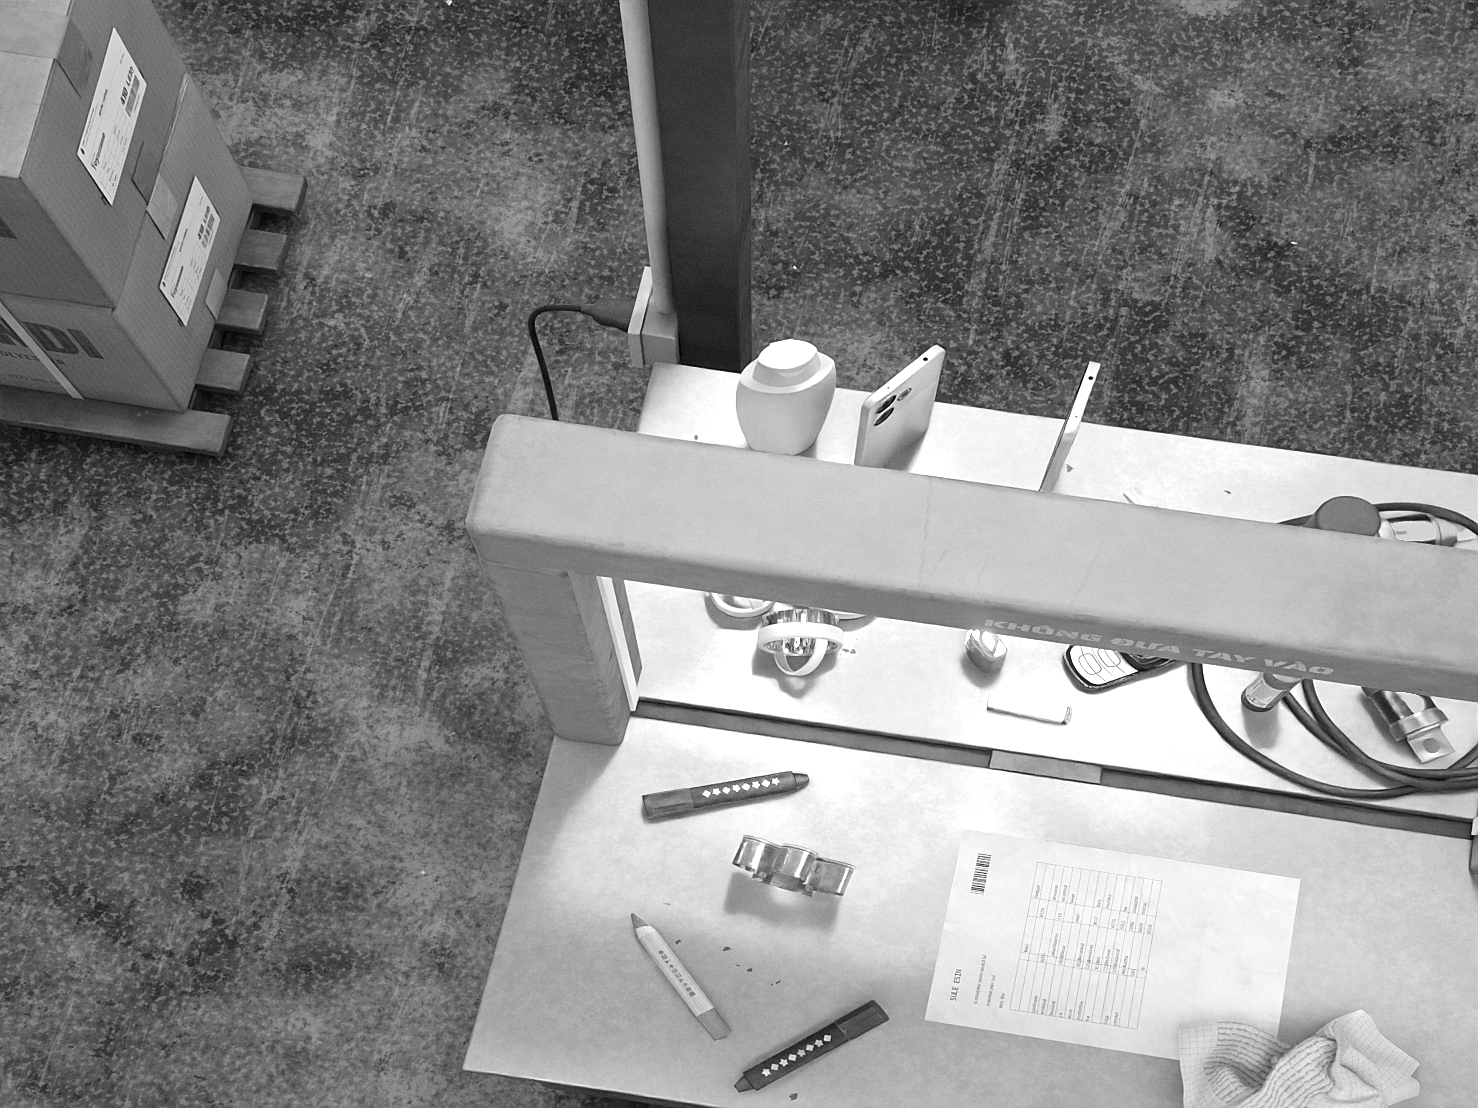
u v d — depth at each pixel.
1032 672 1.625
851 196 2.526
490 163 2.530
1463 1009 1.555
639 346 1.776
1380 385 2.464
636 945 1.558
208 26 2.574
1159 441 1.684
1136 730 1.613
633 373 2.455
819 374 1.538
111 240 2.073
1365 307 2.493
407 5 2.589
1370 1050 1.528
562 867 1.574
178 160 2.207
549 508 1.105
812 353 1.510
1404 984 1.559
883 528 1.105
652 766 1.598
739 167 1.482
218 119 2.539
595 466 1.112
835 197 2.525
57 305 2.118
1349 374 2.468
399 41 2.574
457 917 2.264
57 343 2.220
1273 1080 1.493
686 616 1.634
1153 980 1.557
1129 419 2.448
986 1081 1.533
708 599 1.639
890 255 2.504
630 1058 1.534
